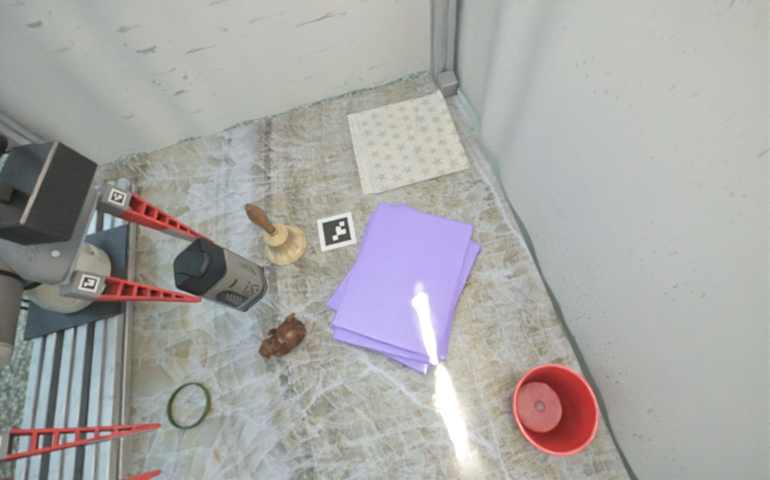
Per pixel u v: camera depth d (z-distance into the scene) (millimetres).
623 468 516
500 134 675
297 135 815
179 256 428
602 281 460
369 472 546
